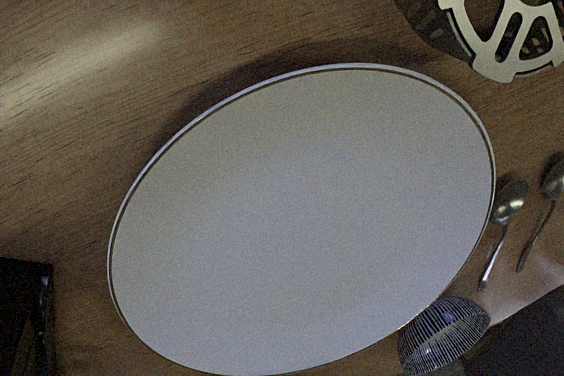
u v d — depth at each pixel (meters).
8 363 0.142
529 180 0.279
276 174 0.199
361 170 0.213
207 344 0.263
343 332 0.305
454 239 0.262
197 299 0.242
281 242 0.231
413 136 0.202
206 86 0.169
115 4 0.138
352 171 0.211
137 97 0.164
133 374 0.296
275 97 0.157
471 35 0.140
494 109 0.222
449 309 0.308
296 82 0.152
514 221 0.308
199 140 0.160
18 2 0.125
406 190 0.232
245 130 0.169
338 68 0.151
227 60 0.165
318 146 0.195
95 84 0.155
